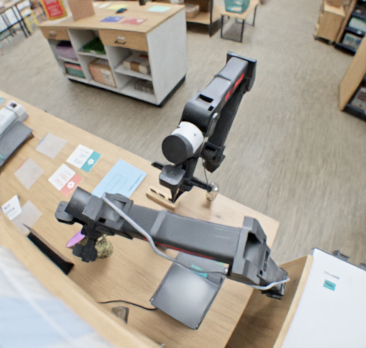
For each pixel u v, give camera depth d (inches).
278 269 16.72
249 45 115.43
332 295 17.91
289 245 55.69
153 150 79.78
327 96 86.78
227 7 107.66
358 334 15.03
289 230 58.06
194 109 18.12
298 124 79.29
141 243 27.50
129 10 75.12
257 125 81.07
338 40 105.44
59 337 4.36
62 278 7.24
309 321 17.02
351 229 54.37
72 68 102.92
